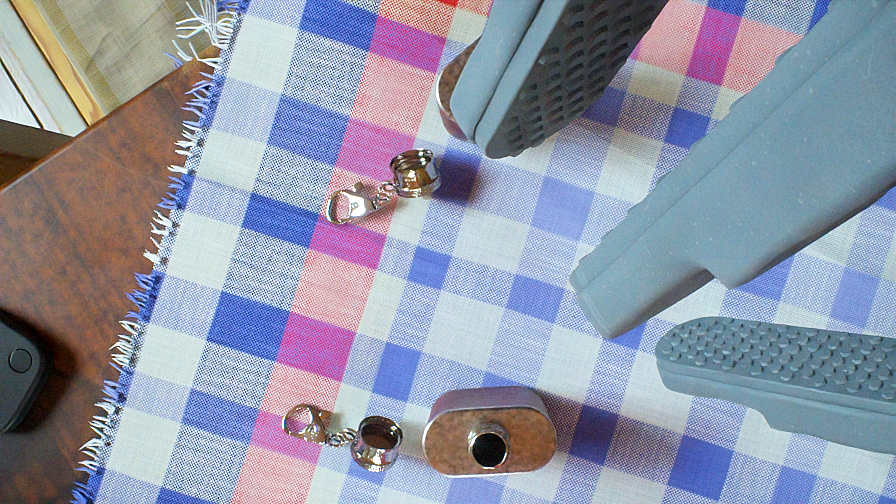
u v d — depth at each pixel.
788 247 0.093
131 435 0.328
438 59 0.324
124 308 0.328
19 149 0.503
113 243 0.328
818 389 0.209
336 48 0.324
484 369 0.324
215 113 0.326
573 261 0.323
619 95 0.322
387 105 0.324
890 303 0.320
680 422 0.322
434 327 0.324
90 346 0.329
